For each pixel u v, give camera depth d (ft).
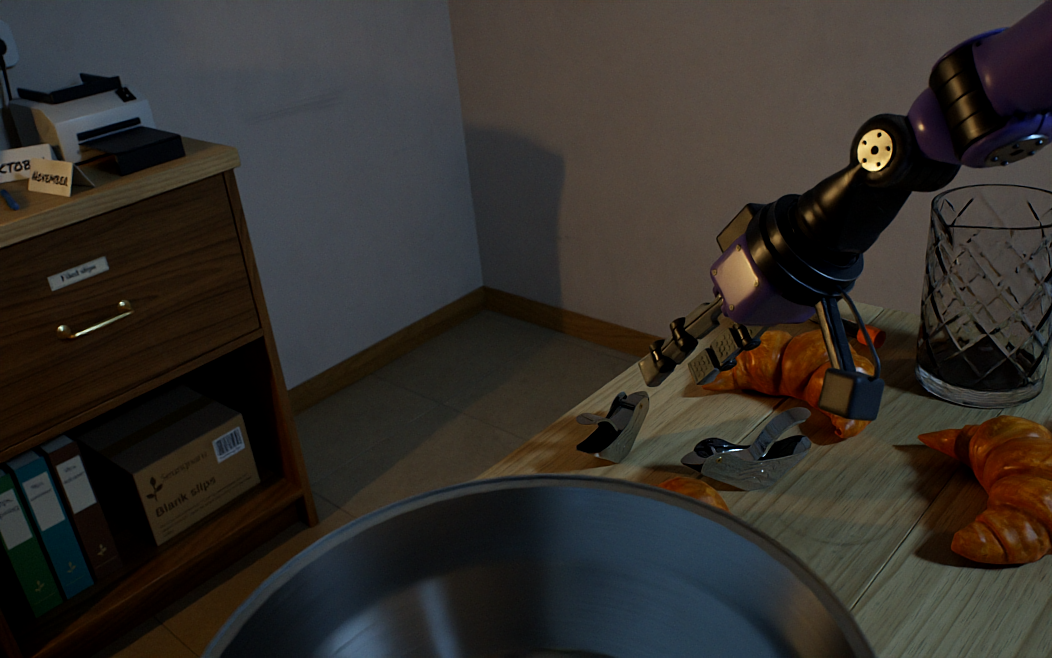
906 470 2.157
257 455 6.947
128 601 5.813
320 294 8.137
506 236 9.110
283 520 6.773
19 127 5.796
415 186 8.643
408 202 8.628
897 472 2.155
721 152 7.059
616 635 1.422
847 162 6.403
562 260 8.707
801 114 6.493
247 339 5.988
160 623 6.089
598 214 8.167
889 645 1.714
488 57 8.318
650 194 7.685
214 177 5.539
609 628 1.427
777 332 2.482
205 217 5.559
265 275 7.671
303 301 8.020
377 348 8.757
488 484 1.433
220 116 7.030
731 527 1.288
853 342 2.702
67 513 5.785
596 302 8.621
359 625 1.379
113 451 6.226
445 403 8.150
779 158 6.746
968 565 1.870
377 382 8.616
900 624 1.755
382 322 8.754
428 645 1.429
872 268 6.591
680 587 1.364
